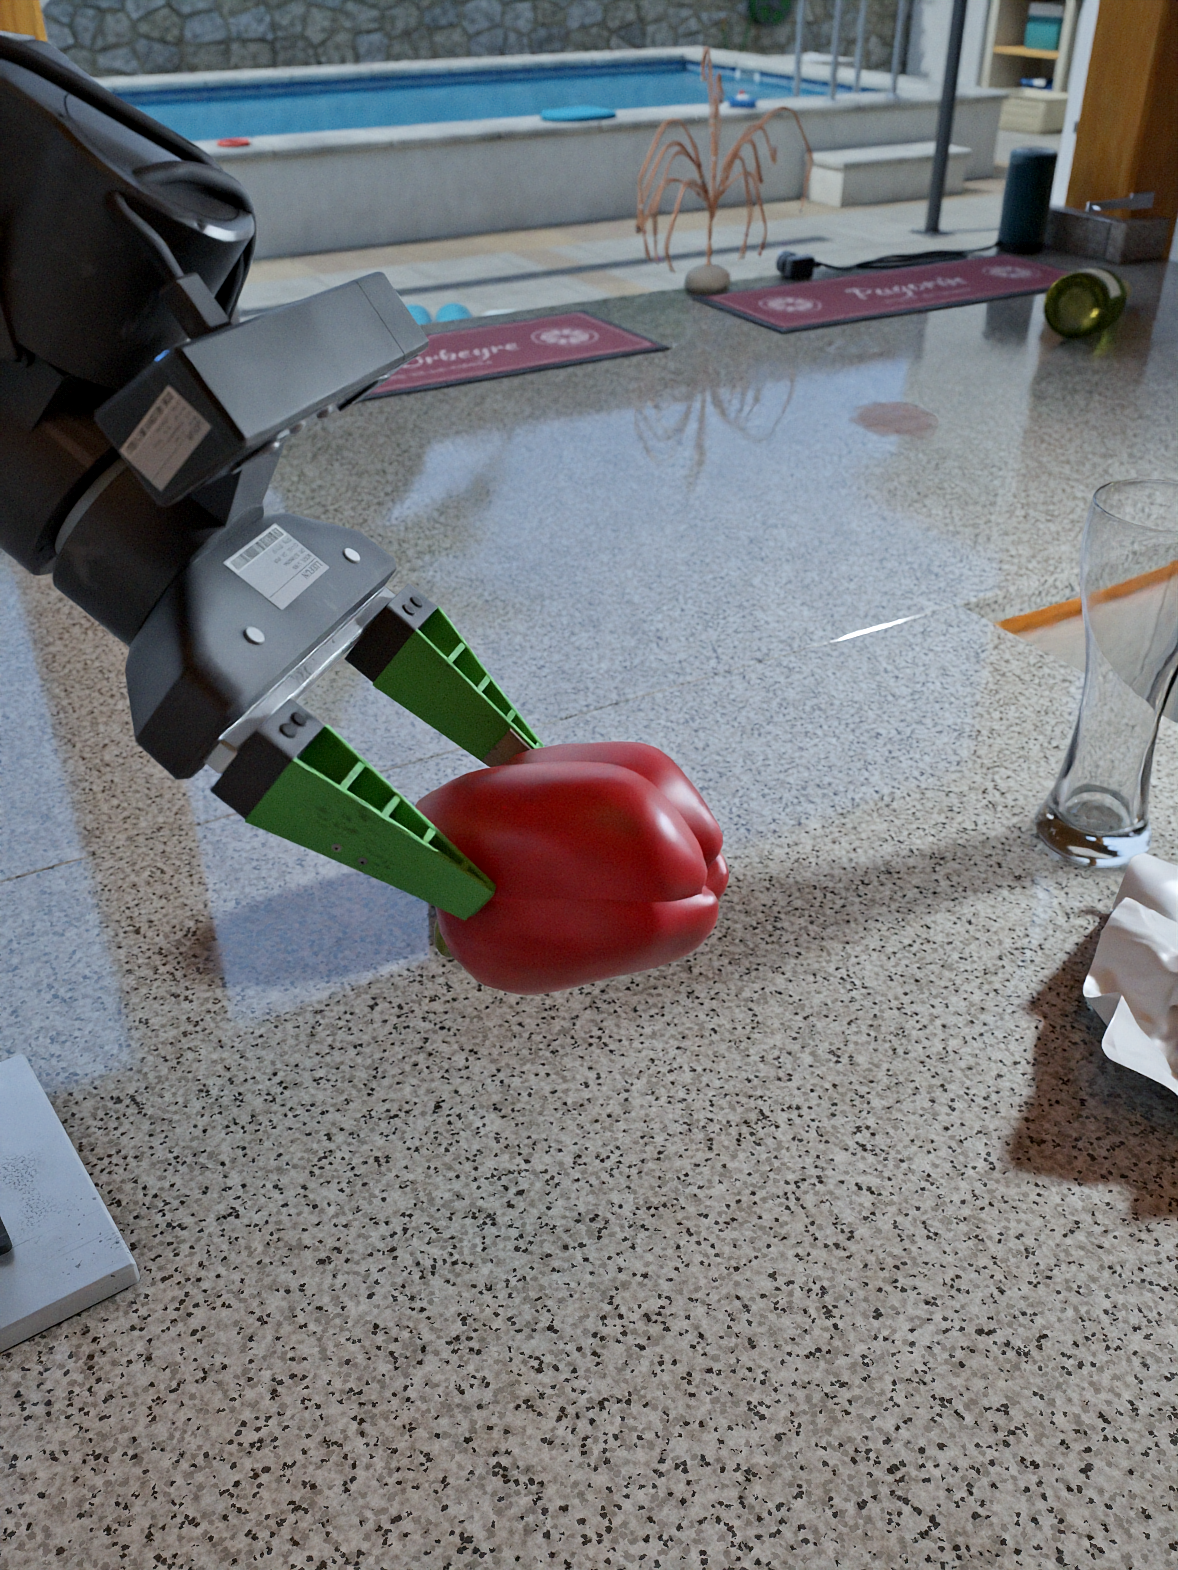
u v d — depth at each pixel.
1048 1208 0.607
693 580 1.167
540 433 1.488
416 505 1.310
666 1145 0.638
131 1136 0.641
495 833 0.376
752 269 6.247
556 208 7.066
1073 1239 0.593
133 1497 0.495
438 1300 0.566
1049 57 10.858
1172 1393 0.531
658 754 0.399
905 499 1.327
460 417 1.533
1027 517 1.289
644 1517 0.490
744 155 7.475
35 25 1.332
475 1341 0.550
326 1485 0.500
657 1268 0.580
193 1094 0.664
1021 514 1.296
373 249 6.588
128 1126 0.646
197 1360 0.542
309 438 1.473
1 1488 0.498
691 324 1.874
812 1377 0.537
